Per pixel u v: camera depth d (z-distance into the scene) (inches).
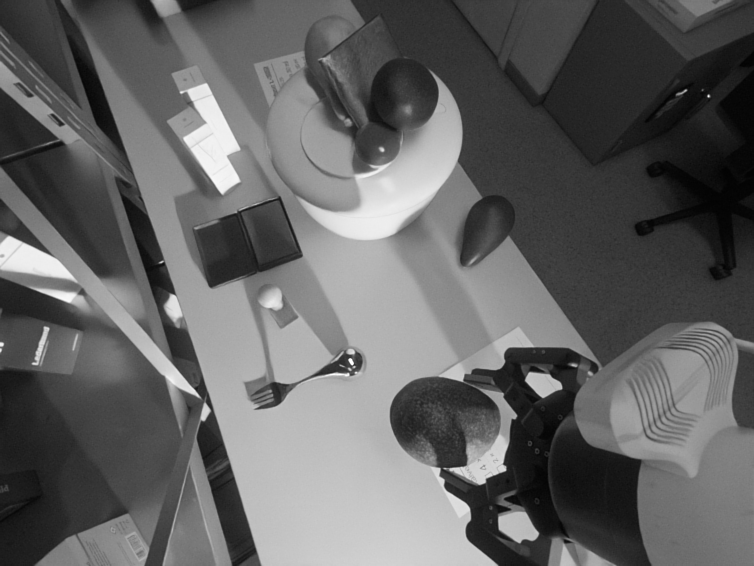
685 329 6.85
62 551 12.73
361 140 14.95
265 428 19.32
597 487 6.91
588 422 5.87
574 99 65.03
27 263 16.48
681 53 48.49
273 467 18.71
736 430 6.22
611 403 5.63
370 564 17.38
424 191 17.10
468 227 21.49
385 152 14.83
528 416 9.59
